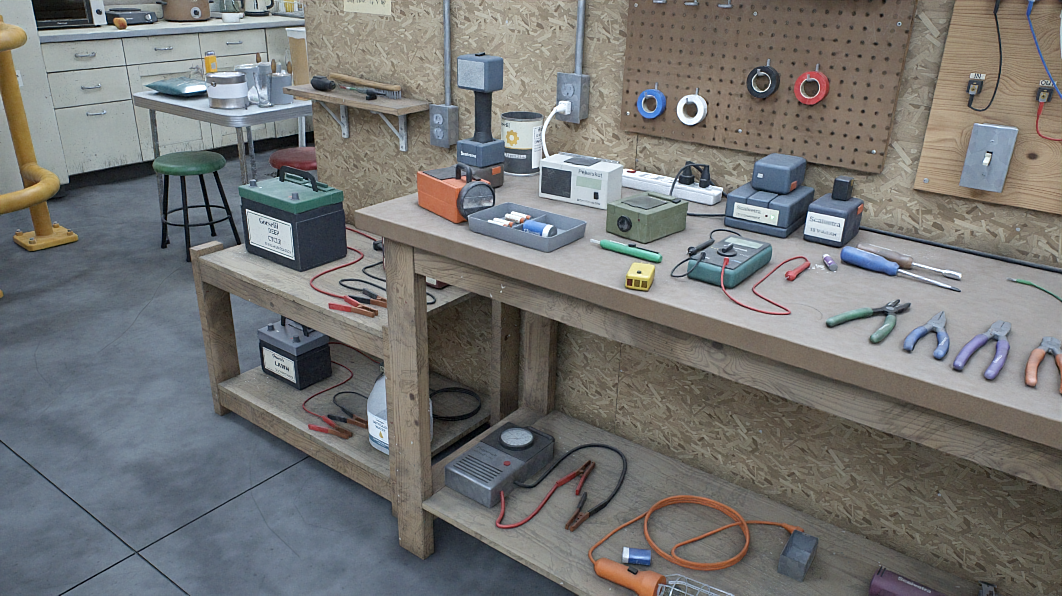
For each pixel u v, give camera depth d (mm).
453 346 2556
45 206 3938
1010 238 1505
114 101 4839
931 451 1721
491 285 1568
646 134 1903
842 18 1541
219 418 2575
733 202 1608
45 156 4480
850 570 1756
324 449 2270
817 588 1703
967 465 1684
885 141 1567
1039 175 1429
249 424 2547
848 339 1169
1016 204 1464
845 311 1261
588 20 1904
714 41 1734
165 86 3639
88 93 4693
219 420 2564
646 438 2190
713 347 1305
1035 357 1101
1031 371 1063
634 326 1389
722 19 1683
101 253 3883
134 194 4783
